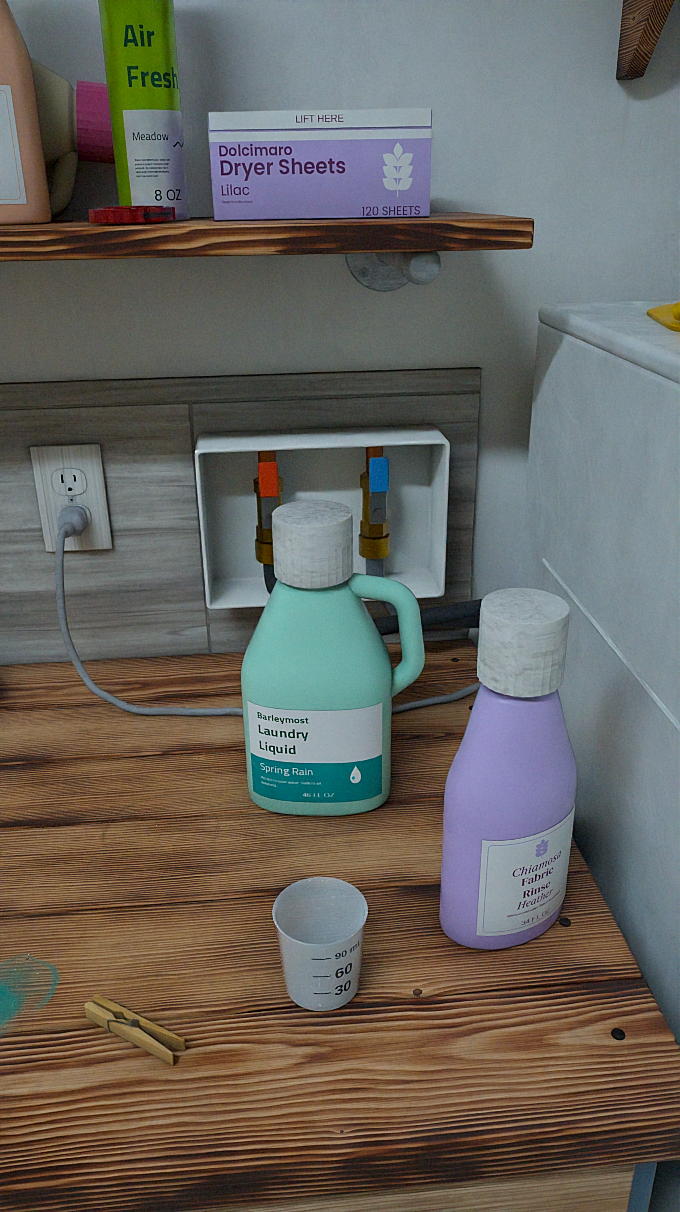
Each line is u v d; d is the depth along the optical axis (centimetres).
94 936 64.7
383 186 71.0
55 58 80.5
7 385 90.5
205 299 89.9
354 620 71.0
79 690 96.9
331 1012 58.4
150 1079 54.2
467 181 87.7
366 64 82.9
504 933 62.1
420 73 83.6
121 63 70.0
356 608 71.3
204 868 71.0
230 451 88.0
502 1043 56.1
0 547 97.2
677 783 61.6
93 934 64.9
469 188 88.0
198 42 81.0
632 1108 52.0
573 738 82.4
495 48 83.3
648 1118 51.4
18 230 64.7
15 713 92.7
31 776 82.7
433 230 67.1
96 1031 57.4
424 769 82.7
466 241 67.6
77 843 74.0
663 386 60.6
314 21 81.2
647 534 64.3
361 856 72.0
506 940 62.5
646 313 78.0
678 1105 52.1
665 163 88.6
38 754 85.9
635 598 67.0
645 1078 53.7
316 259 89.3
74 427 92.8
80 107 76.7
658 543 62.6
